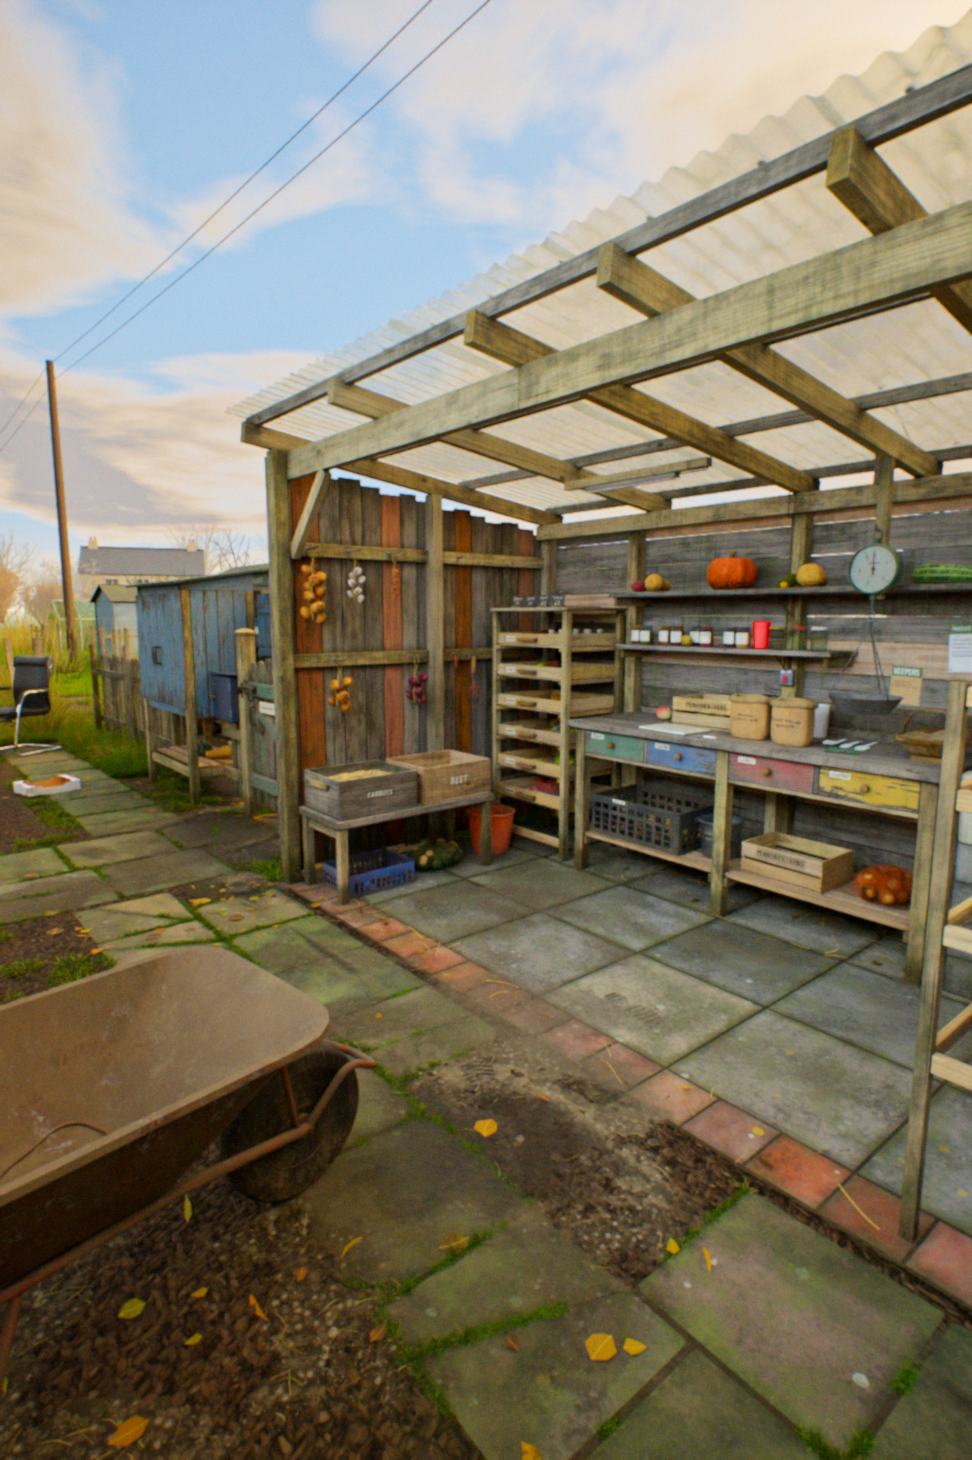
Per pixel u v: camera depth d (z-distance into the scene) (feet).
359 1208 6.124
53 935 11.355
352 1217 6.035
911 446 10.216
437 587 14.742
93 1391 4.689
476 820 14.974
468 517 15.332
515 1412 4.561
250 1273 5.529
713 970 10.226
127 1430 4.456
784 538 12.631
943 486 10.404
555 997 9.493
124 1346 4.977
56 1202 4.121
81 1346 4.977
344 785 12.303
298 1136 5.992
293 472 12.398
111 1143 4.089
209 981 6.186
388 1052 8.301
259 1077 4.899
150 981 6.177
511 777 16.744
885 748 10.967
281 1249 5.737
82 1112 5.590
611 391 9.037
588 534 15.386
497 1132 7.029
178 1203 6.186
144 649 20.824
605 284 6.375
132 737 25.933
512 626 16.414
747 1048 8.390
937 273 5.094
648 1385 4.727
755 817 13.534
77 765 24.132
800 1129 7.070
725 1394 4.665
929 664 11.114
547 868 14.332
